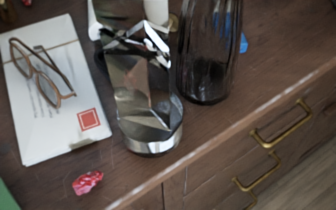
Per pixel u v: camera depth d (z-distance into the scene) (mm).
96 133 445
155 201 553
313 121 855
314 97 684
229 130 463
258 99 485
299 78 503
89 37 546
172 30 546
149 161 439
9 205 399
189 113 474
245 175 827
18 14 574
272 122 629
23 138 442
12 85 484
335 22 560
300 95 612
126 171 433
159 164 437
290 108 634
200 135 457
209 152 535
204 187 675
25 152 432
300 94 607
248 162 746
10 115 475
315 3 582
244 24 557
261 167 875
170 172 442
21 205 411
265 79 502
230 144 571
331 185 1309
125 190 420
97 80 503
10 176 430
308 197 1287
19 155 444
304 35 545
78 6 581
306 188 1304
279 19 563
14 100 471
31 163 434
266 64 516
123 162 439
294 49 531
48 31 535
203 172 595
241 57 523
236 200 1014
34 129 448
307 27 554
